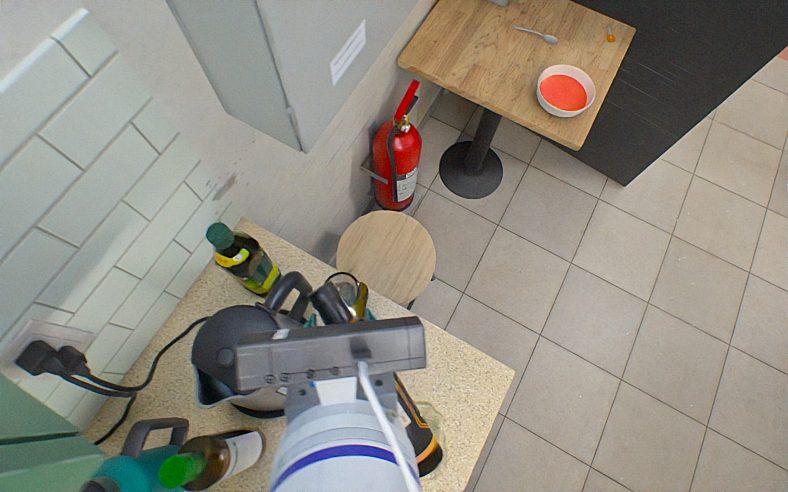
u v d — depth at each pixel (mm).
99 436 730
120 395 581
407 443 302
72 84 432
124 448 548
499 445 1575
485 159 1956
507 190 1927
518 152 1995
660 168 1991
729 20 1200
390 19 696
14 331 511
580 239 1859
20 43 382
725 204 1938
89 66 439
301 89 548
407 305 1738
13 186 428
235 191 820
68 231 512
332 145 1146
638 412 1629
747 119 2099
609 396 1645
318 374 289
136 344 752
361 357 276
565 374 1667
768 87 2169
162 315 783
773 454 1595
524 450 1572
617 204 1921
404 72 1400
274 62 488
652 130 1625
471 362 791
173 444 671
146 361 773
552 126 1170
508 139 2017
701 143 2044
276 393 626
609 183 1955
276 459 292
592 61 1250
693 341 1726
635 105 1585
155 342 785
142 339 762
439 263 1802
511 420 1605
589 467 1560
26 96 399
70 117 447
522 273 1799
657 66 1422
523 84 1214
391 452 277
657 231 1883
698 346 1720
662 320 1751
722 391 1665
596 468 1560
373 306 820
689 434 1609
